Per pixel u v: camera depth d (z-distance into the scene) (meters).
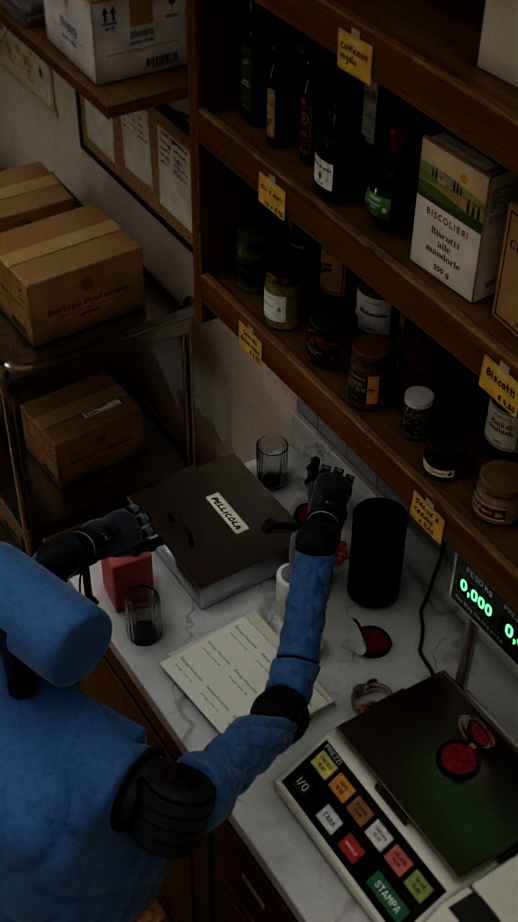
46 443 3.031
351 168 1.841
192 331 3.047
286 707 1.964
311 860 2.010
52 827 1.636
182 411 3.286
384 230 1.821
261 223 2.234
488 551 1.786
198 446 3.276
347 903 1.957
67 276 2.711
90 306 2.795
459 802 1.968
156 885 1.946
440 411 2.028
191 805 1.673
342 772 2.036
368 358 1.956
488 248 1.648
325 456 2.627
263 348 2.172
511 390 1.602
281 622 2.374
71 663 1.641
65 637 1.606
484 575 1.817
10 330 2.818
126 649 2.320
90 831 1.670
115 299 2.826
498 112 1.440
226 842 2.176
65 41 2.480
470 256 1.660
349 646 2.334
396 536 2.276
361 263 1.804
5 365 2.593
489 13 1.497
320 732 2.192
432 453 1.882
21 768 1.663
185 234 2.847
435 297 1.685
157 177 2.868
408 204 1.778
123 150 2.978
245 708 2.207
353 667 2.298
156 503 2.517
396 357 2.091
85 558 2.060
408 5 1.683
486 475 1.822
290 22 1.742
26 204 2.964
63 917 1.710
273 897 2.055
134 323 2.845
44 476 3.110
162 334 2.810
